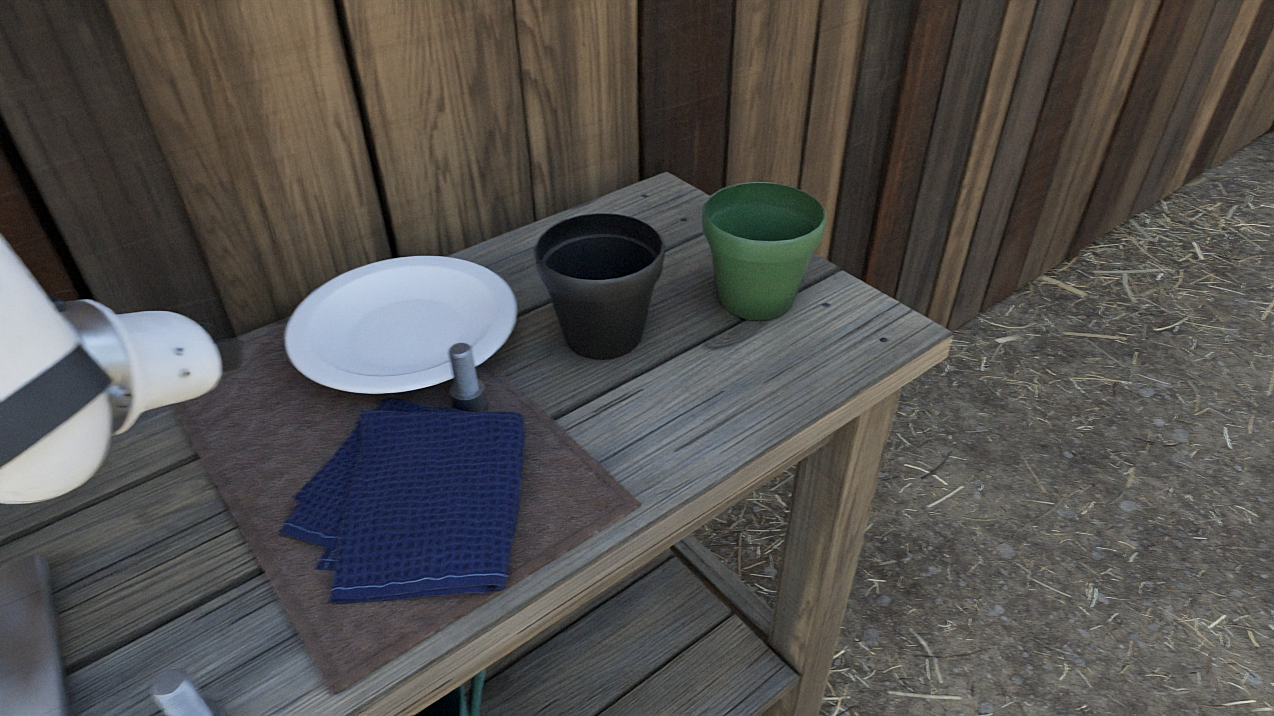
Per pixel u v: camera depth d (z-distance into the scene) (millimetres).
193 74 718
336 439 723
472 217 986
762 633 1243
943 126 1548
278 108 789
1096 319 2112
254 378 786
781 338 833
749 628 1221
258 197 819
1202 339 2048
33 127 675
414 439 690
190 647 576
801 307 872
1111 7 1725
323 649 569
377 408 743
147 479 698
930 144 1552
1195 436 1794
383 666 564
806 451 872
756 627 1250
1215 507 1644
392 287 865
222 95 753
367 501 643
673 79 1073
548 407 758
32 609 582
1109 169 2127
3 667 549
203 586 613
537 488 679
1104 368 1967
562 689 1150
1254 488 1680
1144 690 1354
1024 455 1755
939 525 1615
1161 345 2031
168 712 489
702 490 683
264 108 781
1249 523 1613
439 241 974
